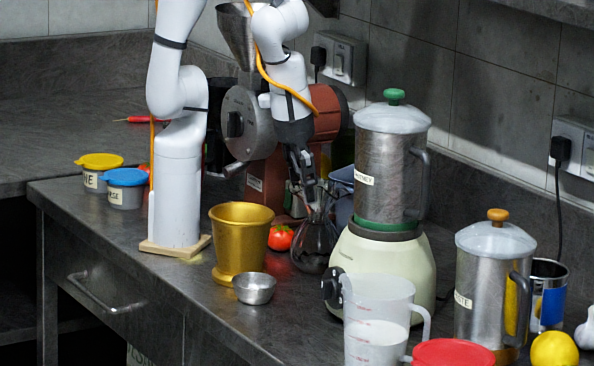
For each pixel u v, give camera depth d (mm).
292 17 2533
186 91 2679
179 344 2657
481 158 2918
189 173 2732
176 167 2720
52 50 3844
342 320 2507
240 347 2431
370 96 3216
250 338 2414
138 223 2935
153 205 2770
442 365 2134
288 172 2971
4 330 3279
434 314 2555
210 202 3085
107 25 3948
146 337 2773
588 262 2649
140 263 2723
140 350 2802
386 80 3159
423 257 2467
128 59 3978
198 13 2632
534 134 2776
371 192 2433
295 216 2956
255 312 2522
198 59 3799
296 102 2586
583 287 2668
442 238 2941
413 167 2423
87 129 3579
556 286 2479
